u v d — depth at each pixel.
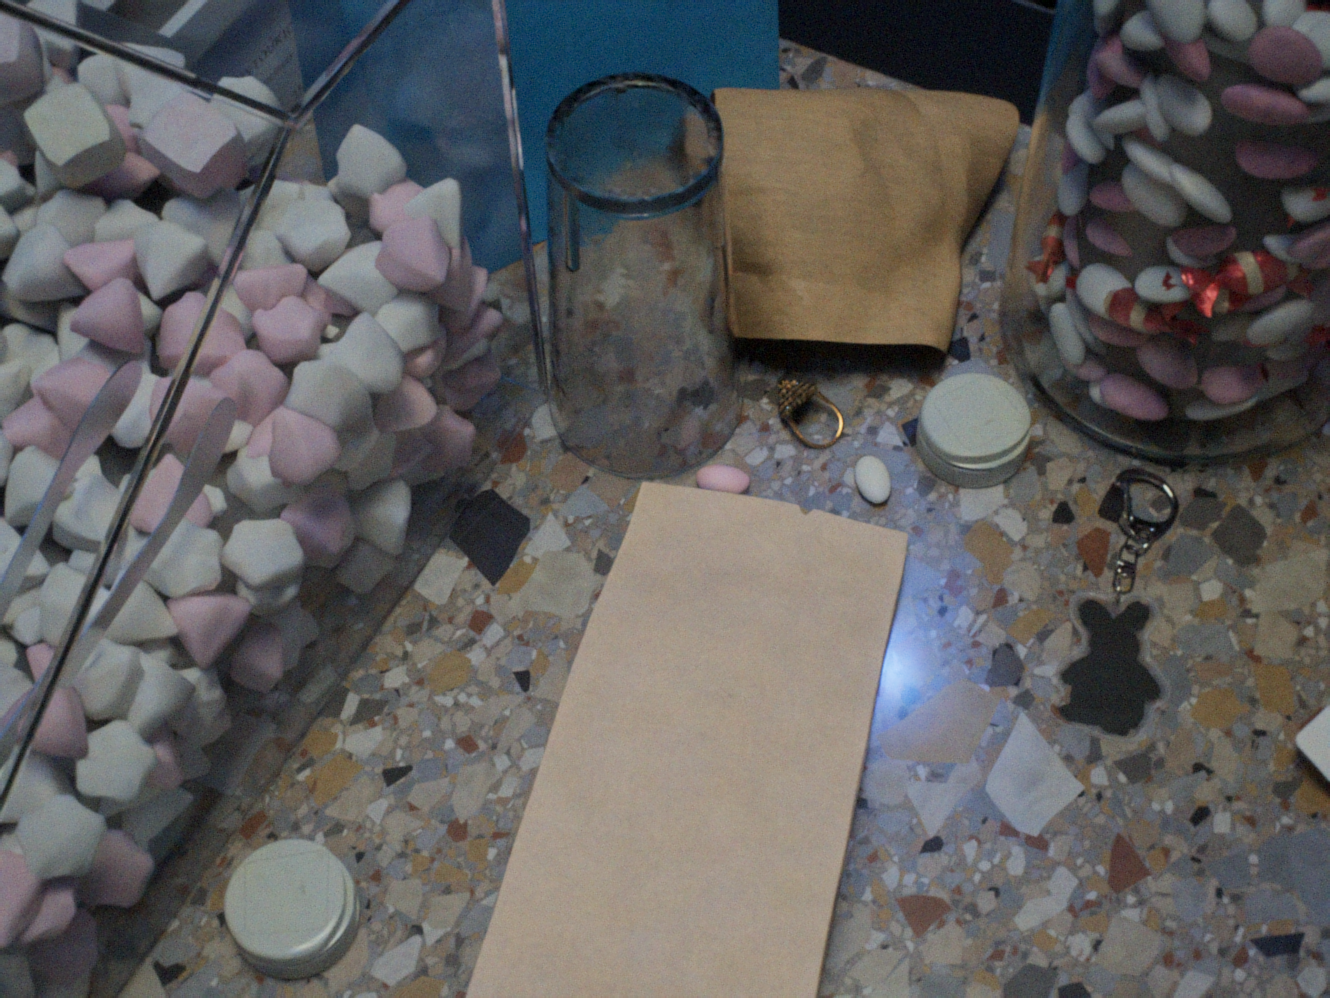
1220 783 0.647
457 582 0.698
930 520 0.709
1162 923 0.620
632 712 0.616
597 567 0.700
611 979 0.560
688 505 0.694
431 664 0.679
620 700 0.620
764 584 0.665
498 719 0.666
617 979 0.560
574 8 0.715
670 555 0.678
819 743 0.612
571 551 0.704
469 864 0.636
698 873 0.579
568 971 0.561
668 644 0.636
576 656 0.635
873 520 0.709
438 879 0.633
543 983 0.559
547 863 0.583
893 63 0.855
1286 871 0.629
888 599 0.666
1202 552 0.698
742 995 0.555
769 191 0.721
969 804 0.644
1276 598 0.687
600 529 0.710
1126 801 0.644
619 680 0.626
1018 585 0.692
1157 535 0.700
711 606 0.651
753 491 0.718
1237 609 0.685
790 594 0.661
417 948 0.620
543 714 0.667
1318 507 0.708
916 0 0.878
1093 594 0.689
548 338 0.761
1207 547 0.699
